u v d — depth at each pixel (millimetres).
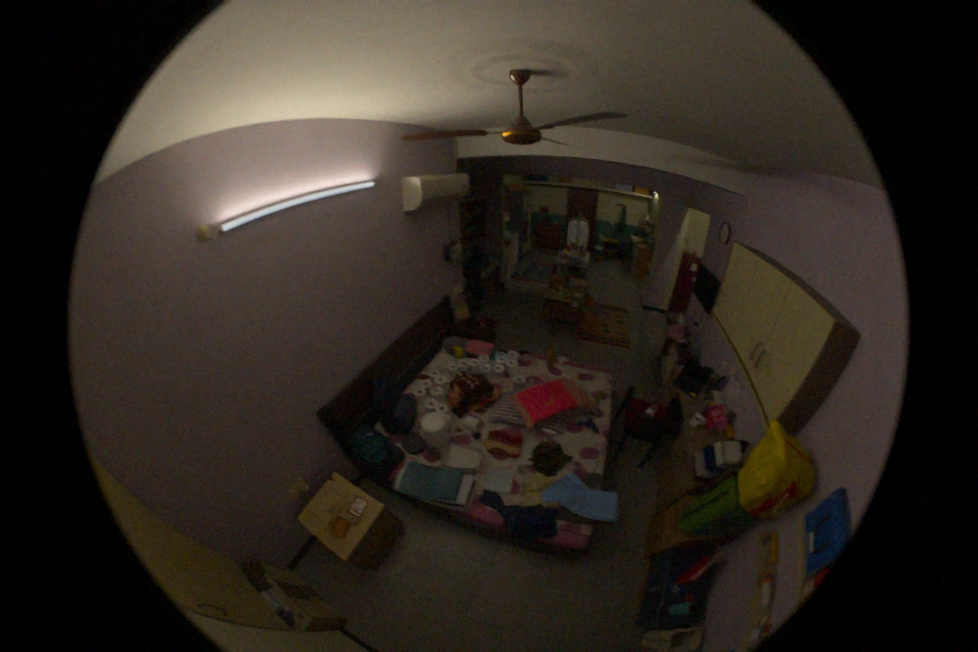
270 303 1151
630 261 7376
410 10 297
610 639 719
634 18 252
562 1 261
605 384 2486
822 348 474
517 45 560
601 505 1403
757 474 626
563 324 3942
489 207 4804
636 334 4061
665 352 3353
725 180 1569
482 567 1443
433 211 2490
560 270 6573
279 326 1235
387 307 2183
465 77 887
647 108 1009
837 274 464
